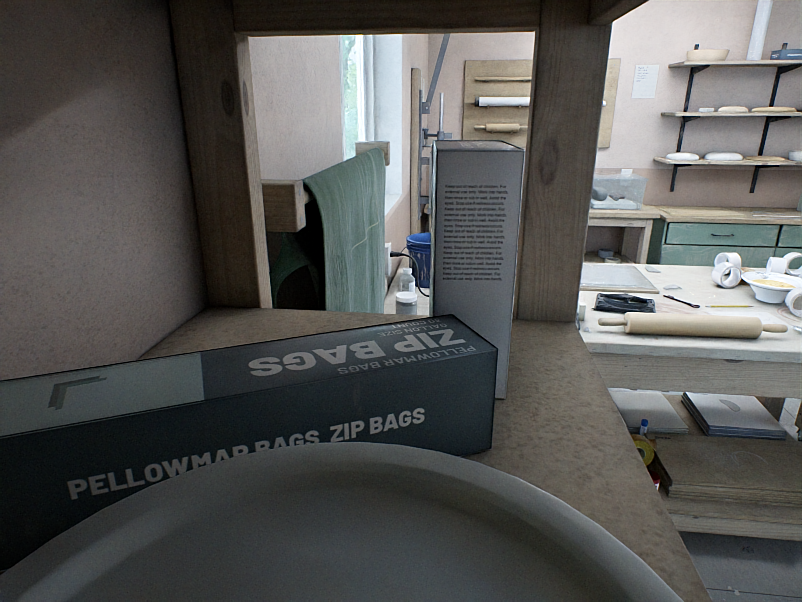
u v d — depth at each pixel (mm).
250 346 334
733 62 3254
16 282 356
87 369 305
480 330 398
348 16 496
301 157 958
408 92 2604
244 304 612
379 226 1241
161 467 275
